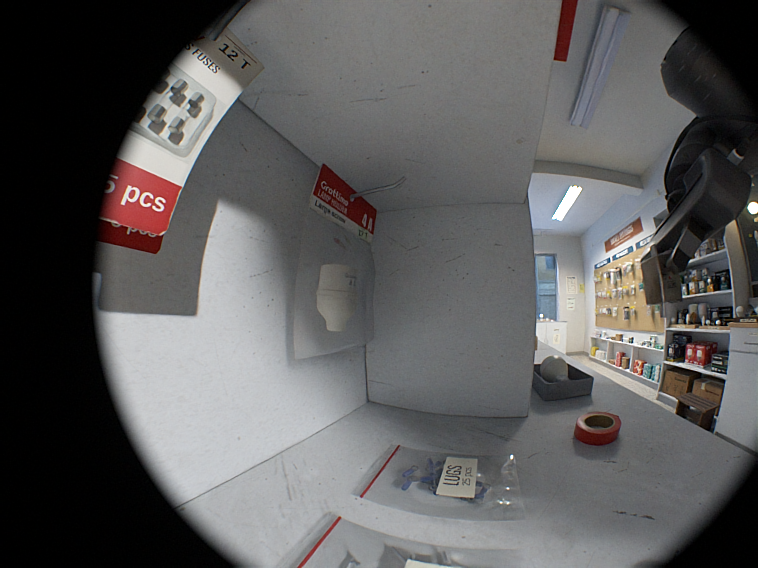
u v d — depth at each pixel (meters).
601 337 3.237
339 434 0.180
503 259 0.286
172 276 0.051
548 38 0.053
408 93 0.111
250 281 0.122
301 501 0.067
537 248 4.741
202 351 0.070
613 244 2.975
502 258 0.286
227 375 0.087
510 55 0.072
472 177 0.234
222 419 0.070
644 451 0.099
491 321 0.278
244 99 0.065
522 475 0.126
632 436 0.131
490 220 0.296
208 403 0.063
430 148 0.182
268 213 0.135
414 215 0.319
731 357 0.443
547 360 0.383
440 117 0.139
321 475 0.103
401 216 0.324
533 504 0.087
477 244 0.295
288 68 0.059
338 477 0.108
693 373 0.914
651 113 0.873
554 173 2.105
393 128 0.150
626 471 0.086
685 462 0.057
